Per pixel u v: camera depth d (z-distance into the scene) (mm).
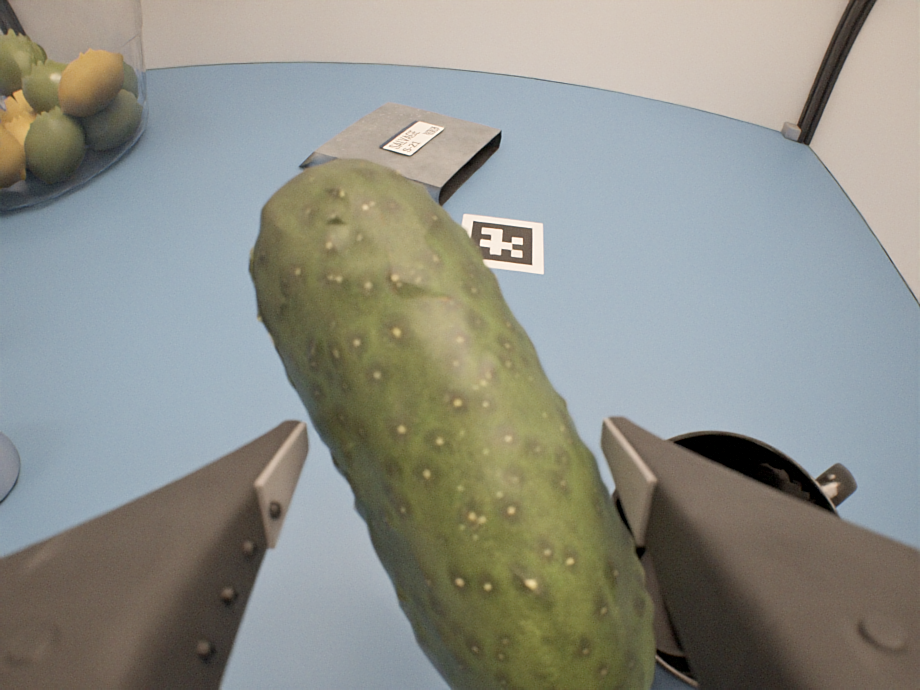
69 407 272
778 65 551
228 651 64
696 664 61
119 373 292
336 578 229
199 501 73
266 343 316
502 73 625
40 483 238
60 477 243
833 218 479
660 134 550
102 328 315
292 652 204
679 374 322
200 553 62
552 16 562
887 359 346
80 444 258
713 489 76
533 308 351
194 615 56
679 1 521
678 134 556
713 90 596
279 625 212
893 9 438
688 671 194
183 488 77
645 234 416
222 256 367
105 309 326
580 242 402
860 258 435
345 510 252
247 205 409
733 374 325
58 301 328
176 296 338
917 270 403
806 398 315
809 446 290
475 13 570
